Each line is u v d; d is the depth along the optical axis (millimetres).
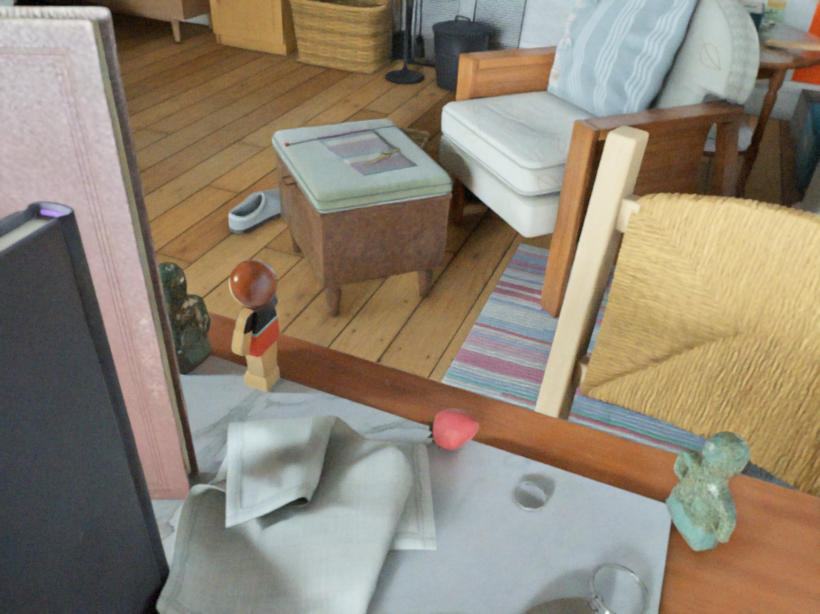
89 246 280
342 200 1550
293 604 324
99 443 245
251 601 325
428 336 1715
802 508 389
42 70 240
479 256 2034
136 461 270
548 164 1606
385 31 3344
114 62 256
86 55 237
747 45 1636
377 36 3299
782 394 627
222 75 3268
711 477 340
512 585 338
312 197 1564
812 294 581
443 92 3204
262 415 425
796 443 630
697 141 1724
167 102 2949
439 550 353
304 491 343
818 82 2991
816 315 585
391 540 337
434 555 350
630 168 626
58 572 240
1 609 218
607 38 1701
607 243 661
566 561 351
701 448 1436
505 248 2078
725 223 603
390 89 3207
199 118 2817
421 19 3220
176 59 3437
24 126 251
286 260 1972
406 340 1698
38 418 214
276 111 2918
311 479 352
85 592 257
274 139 1805
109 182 265
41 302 205
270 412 427
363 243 1646
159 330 325
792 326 603
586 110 1860
